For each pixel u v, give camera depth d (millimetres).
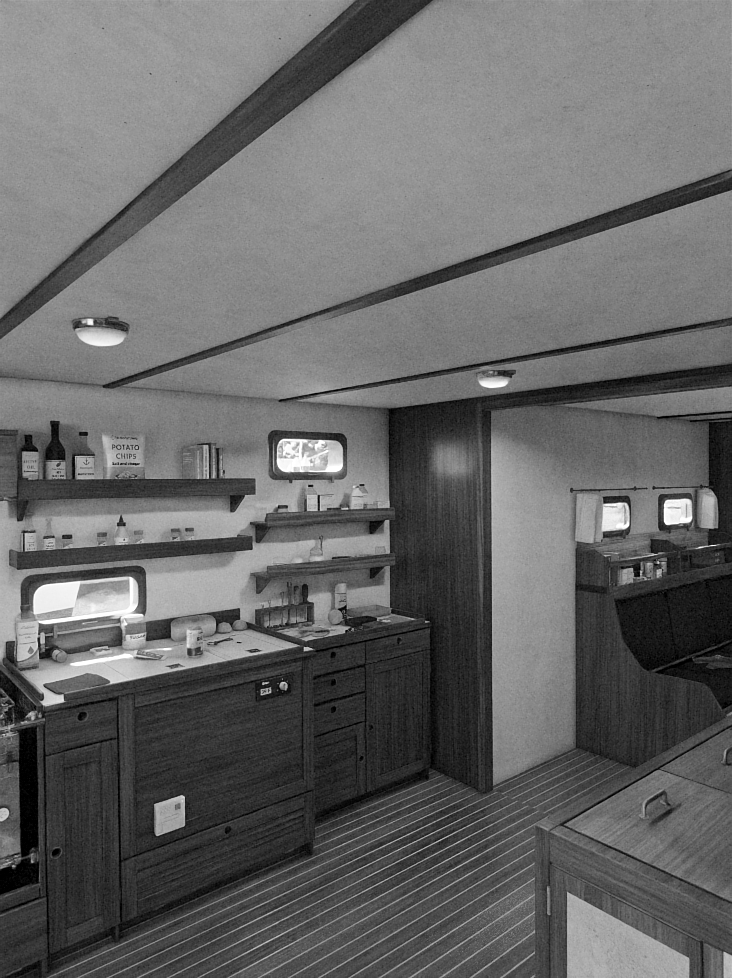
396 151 848
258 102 715
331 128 792
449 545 3594
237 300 1545
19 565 2566
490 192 972
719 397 3517
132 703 2356
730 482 5023
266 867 2789
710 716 3395
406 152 851
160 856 2424
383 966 2217
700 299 1568
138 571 2994
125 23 607
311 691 2851
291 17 601
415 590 3805
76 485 2664
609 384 2855
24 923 2126
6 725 2237
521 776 3621
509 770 3602
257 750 2691
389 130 797
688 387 2593
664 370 2610
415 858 2847
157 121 773
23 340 1964
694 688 3455
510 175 918
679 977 1234
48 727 2177
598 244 1193
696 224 1102
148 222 1044
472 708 3487
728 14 602
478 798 3376
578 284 1439
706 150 852
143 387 2971
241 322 1761
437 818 3181
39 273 1334
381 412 3922
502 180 933
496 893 2603
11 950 2103
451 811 3246
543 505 3780
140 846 2378
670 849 1373
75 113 755
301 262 1279
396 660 3417
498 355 2264
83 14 595
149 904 2399
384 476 3941
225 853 2601
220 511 3258
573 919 1407
